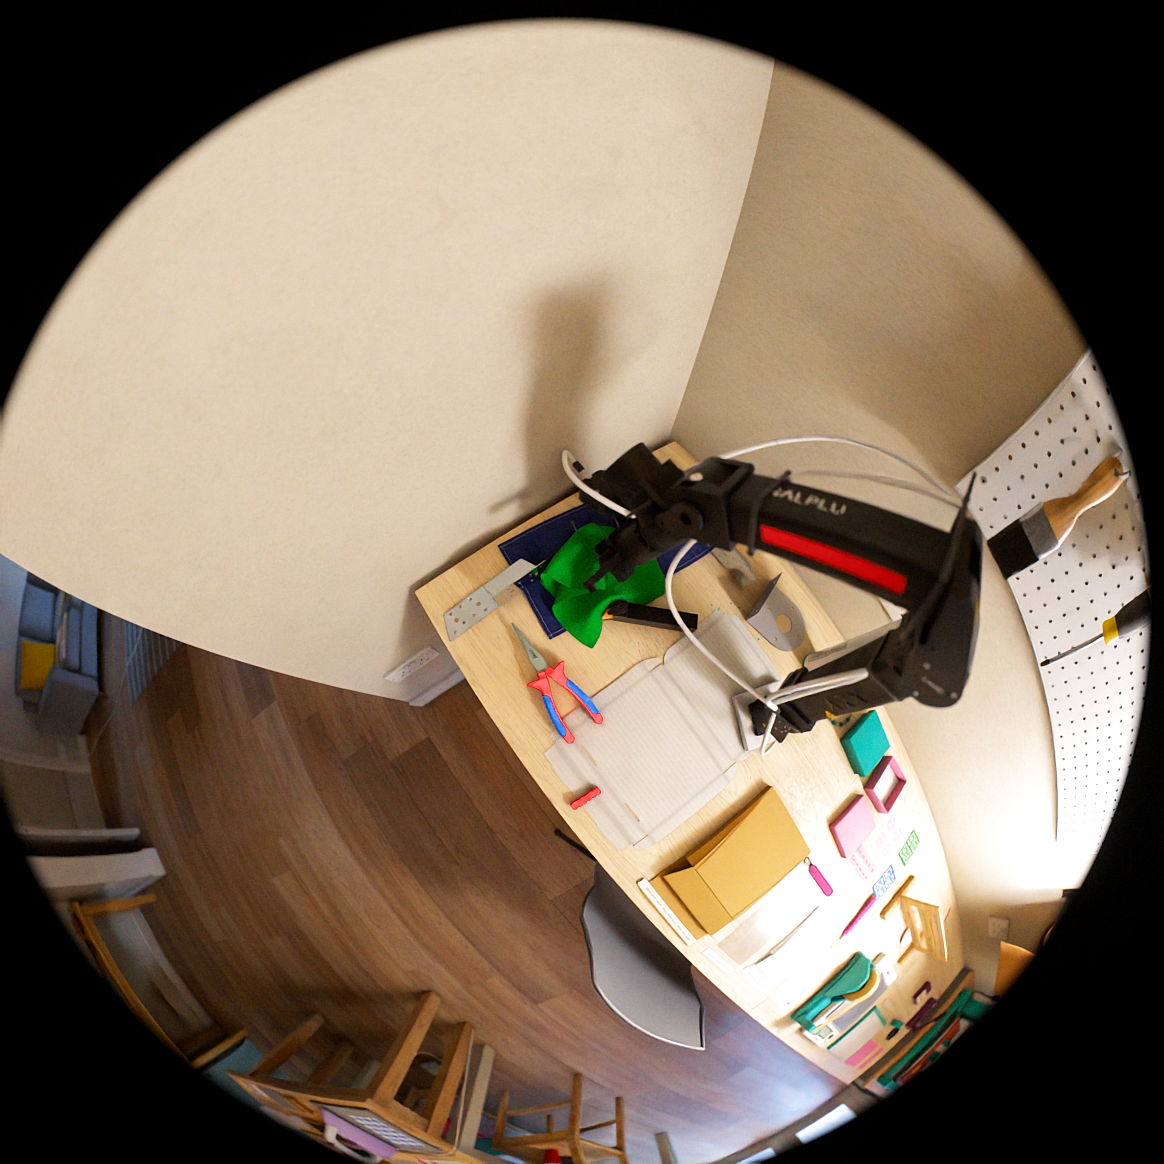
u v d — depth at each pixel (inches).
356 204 4.40
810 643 22.11
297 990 28.65
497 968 35.70
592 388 17.95
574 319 12.98
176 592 10.08
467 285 9.12
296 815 42.22
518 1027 30.99
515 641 22.15
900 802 17.79
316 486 12.52
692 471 12.03
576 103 3.08
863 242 5.86
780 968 13.87
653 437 26.67
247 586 13.45
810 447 17.03
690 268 12.46
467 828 43.46
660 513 13.43
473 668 21.61
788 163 4.77
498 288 9.85
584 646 22.09
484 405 14.91
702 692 21.11
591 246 9.62
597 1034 30.35
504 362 13.33
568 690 20.61
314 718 47.52
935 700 6.50
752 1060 23.13
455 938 37.36
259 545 12.42
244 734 45.77
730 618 22.60
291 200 3.08
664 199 8.06
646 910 16.80
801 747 19.87
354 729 47.32
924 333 6.73
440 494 18.31
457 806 44.44
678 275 12.70
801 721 14.62
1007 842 7.77
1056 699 5.13
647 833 18.46
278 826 41.20
